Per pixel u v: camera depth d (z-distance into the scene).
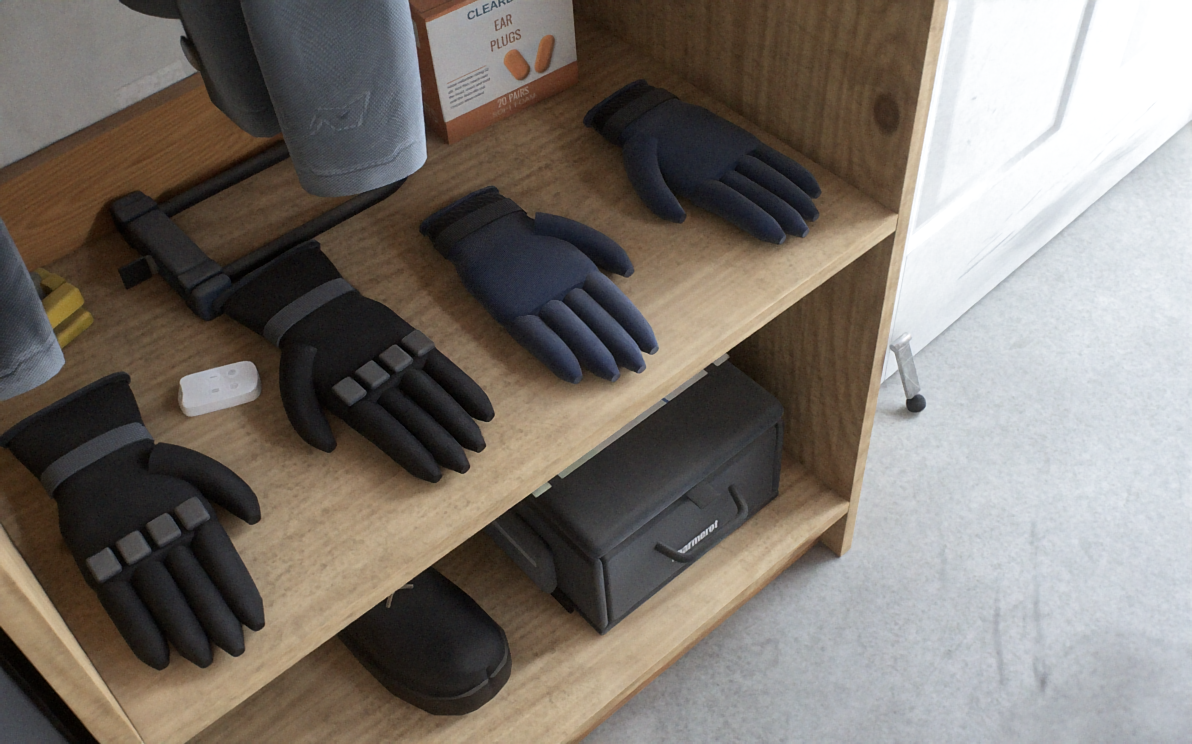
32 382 0.493
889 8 0.902
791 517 1.317
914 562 1.400
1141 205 1.749
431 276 0.999
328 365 0.905
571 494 1.160
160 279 1.014
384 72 0.520
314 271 0.973
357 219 1.048
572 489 1.164
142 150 1.031
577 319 0.925
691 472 1.172
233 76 0.552
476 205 1.011
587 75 1.158
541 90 1.128
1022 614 1.351
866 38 0.936
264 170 1.096
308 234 1.017
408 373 0.898
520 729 1.181
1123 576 1.374
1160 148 1.824
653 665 1.217
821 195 1.035
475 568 1.298
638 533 1.163
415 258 1.013
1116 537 1.406
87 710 0.692
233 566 0.801
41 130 0.985
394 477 0.872
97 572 0.794
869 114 0.979
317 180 0.548
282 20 0.481
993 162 1.426
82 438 0.874
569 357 0.905
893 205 1.014
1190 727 1.259
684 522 1.212
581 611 1.249
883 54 0.931
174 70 1.033
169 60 1.026
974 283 1.587
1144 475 1.458
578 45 1.190
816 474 1.349
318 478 0.875
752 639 1.349
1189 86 1.752
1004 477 1.467
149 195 1.060
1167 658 1.308
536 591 1.277
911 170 0.987
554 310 0.929
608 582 1.177
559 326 0.922
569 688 1.205
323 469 0.880
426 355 0.910
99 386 0.911
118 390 0.908
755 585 1.279
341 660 1.238
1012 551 1.402
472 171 1.079
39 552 0.848
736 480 1.238
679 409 1.218
